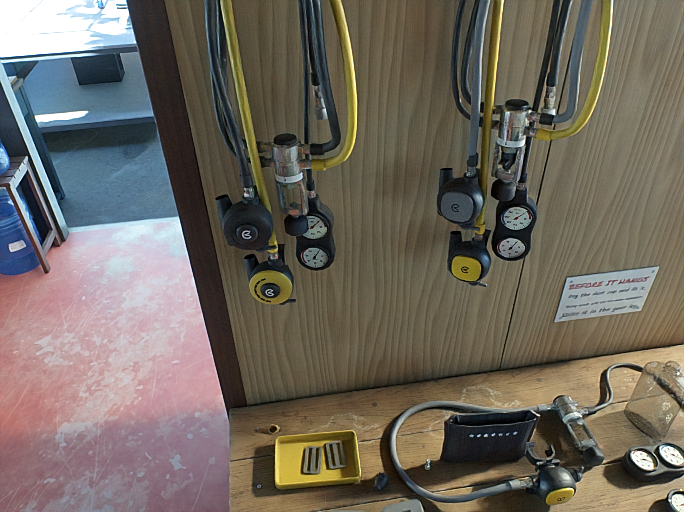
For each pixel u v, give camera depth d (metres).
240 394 1.222
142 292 2.819
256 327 1.107
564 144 0.957
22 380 2.376
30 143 2.877
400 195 0.969
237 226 0.784
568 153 0.969
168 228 3.280
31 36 3.954
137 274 2.938
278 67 0.803
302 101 0.839
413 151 0.920
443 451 1.091
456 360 1.264
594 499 1.042
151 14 0.735
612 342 1.312
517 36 0.829
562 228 1.072
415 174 0.947
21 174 2.776
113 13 4.423
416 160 0.931
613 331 1.288
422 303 1.137
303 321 1.117
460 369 1.286
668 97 0.932
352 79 0.682
